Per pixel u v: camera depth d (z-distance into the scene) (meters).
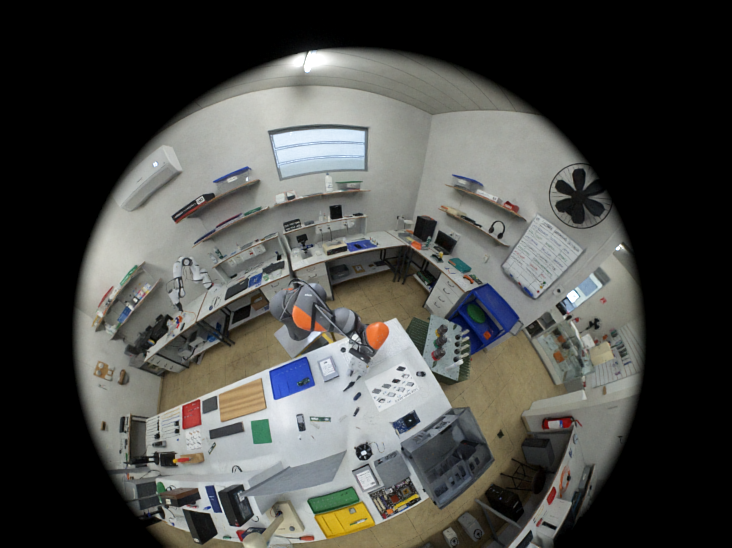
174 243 0.661
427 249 1.705
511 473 0.767
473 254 1.364
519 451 0.897
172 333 1.005
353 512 0.414
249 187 0.780
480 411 1.306
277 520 0.308
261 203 1.010
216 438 0.554
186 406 0.614
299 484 0.285
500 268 1.102
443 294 1.629
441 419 0.664
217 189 0.602
